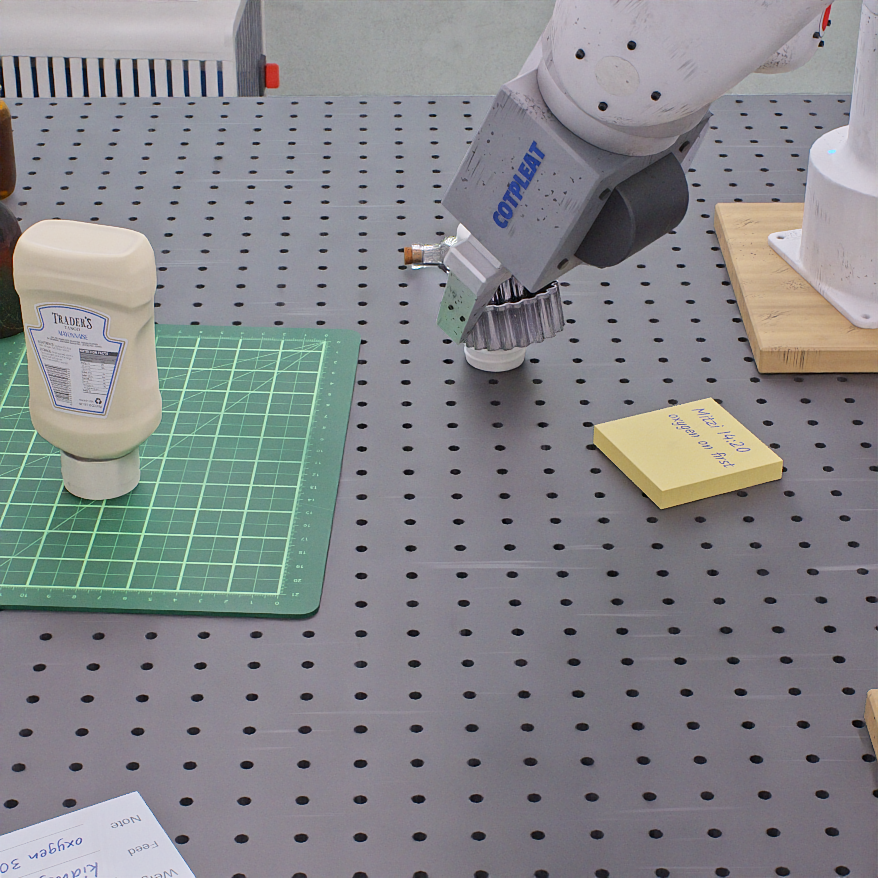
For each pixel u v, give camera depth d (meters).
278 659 1.087
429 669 1.081
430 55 3.596
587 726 1.046
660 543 1.176
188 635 1.104
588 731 1.041
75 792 1.001
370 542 1.176
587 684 1.072
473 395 1.309
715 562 1.162
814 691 1.068
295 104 1.689
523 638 1.103
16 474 1.226
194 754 1.025
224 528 1.181
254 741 1.033
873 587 1.143
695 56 0.844
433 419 1.285
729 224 1.468
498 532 1.184
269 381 1.316
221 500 1.204
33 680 1.072
